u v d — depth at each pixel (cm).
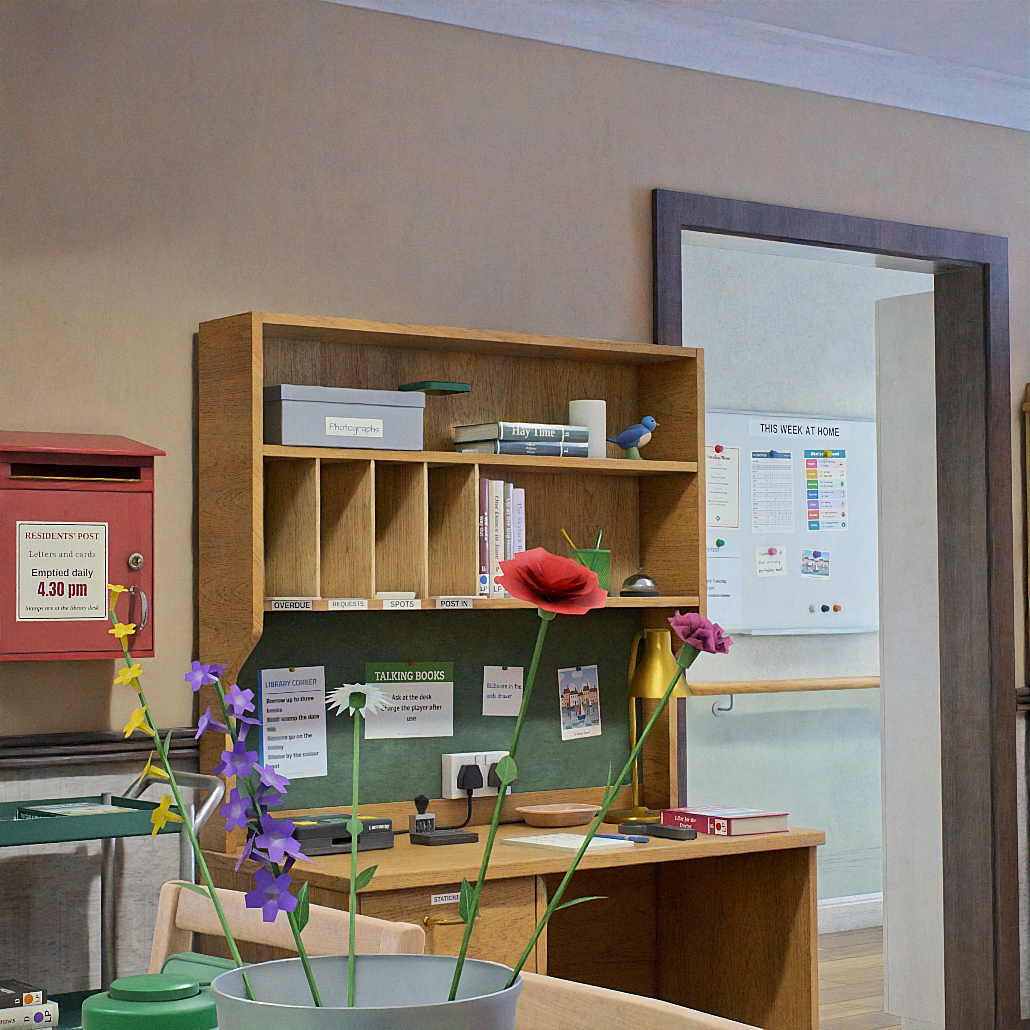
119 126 402.7
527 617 450.6
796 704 783.8
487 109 453.8
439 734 436.2
